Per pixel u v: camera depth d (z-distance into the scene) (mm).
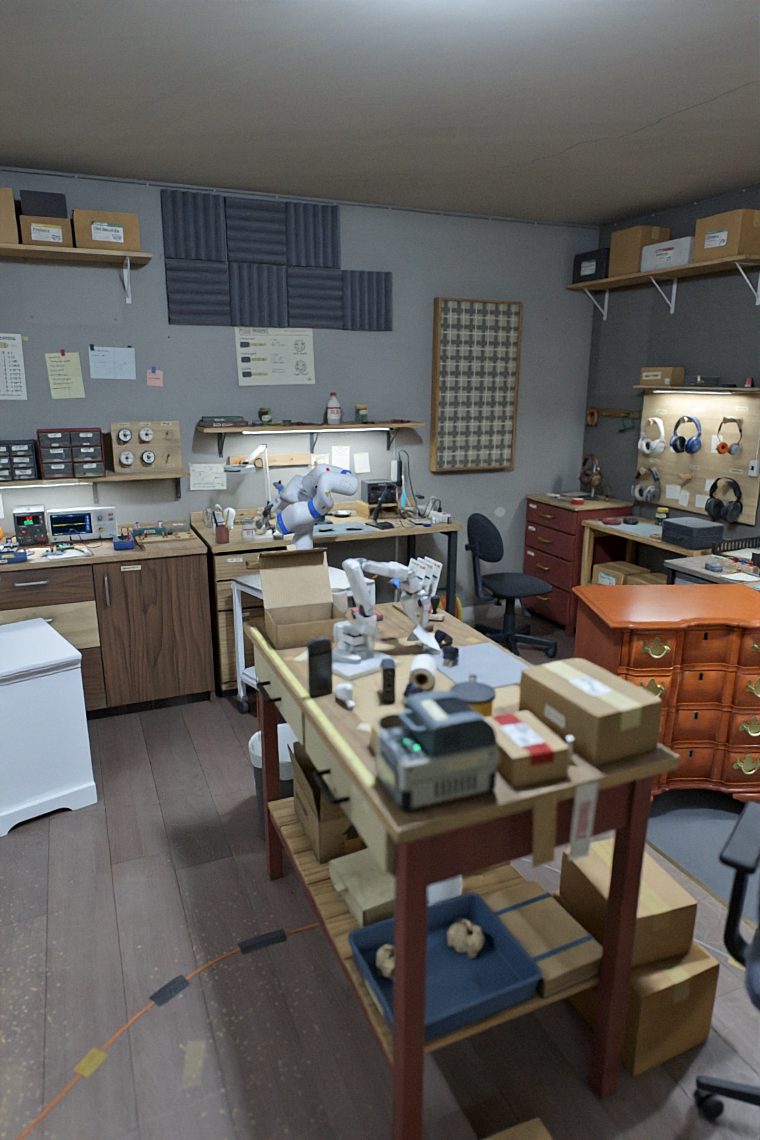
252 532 3432
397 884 1260
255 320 3698
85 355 3466
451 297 4138
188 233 3483
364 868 1813
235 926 2110
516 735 1337
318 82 2244
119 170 3218
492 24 1871
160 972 1947
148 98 2378
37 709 2528
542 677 1481
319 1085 1639
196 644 3413
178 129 2678
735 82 2236
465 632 2042
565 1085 1640
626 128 2655
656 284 3868
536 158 3024
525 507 4700
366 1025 1791
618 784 1390
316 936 2074
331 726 1493
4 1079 1651
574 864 1827
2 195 2999
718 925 2119
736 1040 1752
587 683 1451
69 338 3421
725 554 3375
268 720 2156
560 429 4659
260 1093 1621
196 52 2038
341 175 3290
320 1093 1621
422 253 4006
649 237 3848
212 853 2432
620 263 3984
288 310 3768
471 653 1875
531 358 4445
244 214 3558
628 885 1461
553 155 2982
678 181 3376
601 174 3262
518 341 4303
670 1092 1625
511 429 4444
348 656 1785
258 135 2743
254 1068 1679
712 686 2545
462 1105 1595
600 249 4109
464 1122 1558
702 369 3813
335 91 2315
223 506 3911
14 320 3315
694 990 1674
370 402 4099
